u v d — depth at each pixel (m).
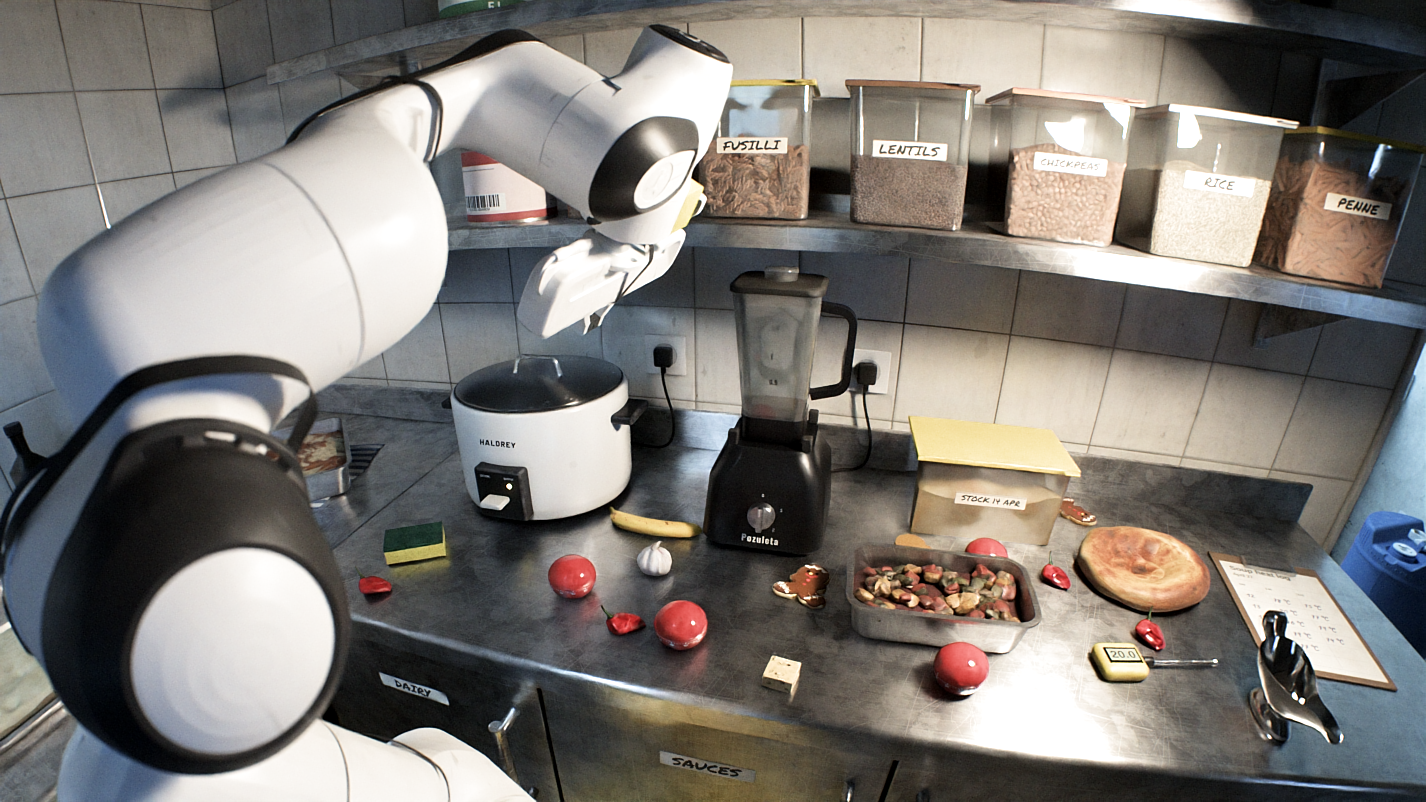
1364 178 0.562
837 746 0.712
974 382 1.123
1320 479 0.936
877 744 0.690
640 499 1.186
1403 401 1.667
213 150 1.343
